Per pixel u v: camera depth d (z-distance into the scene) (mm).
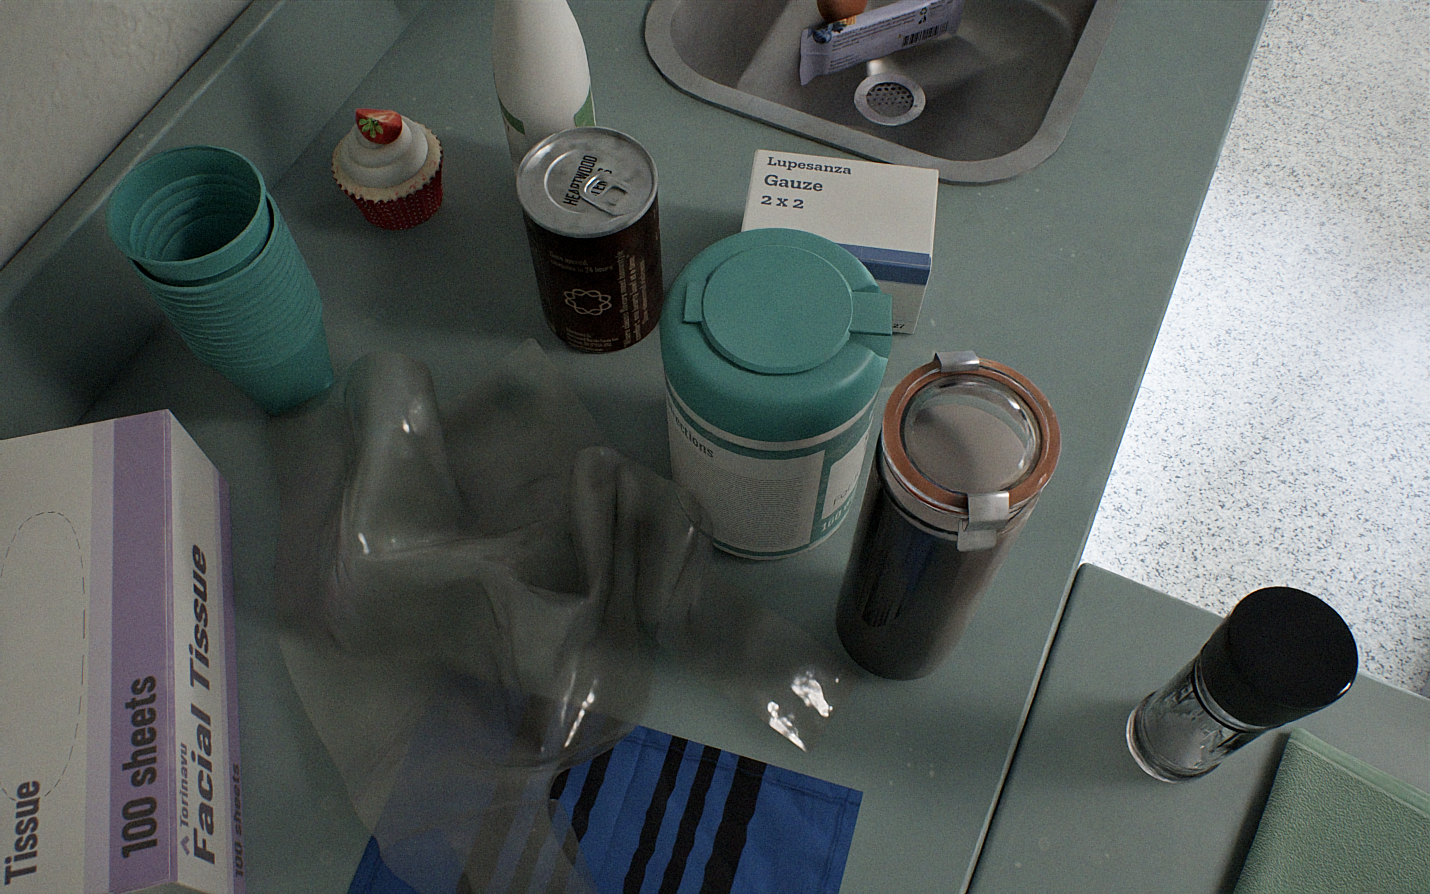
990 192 770
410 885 564
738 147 788
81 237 635
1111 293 732
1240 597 1555
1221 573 1571
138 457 579
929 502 434
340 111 803
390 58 827
